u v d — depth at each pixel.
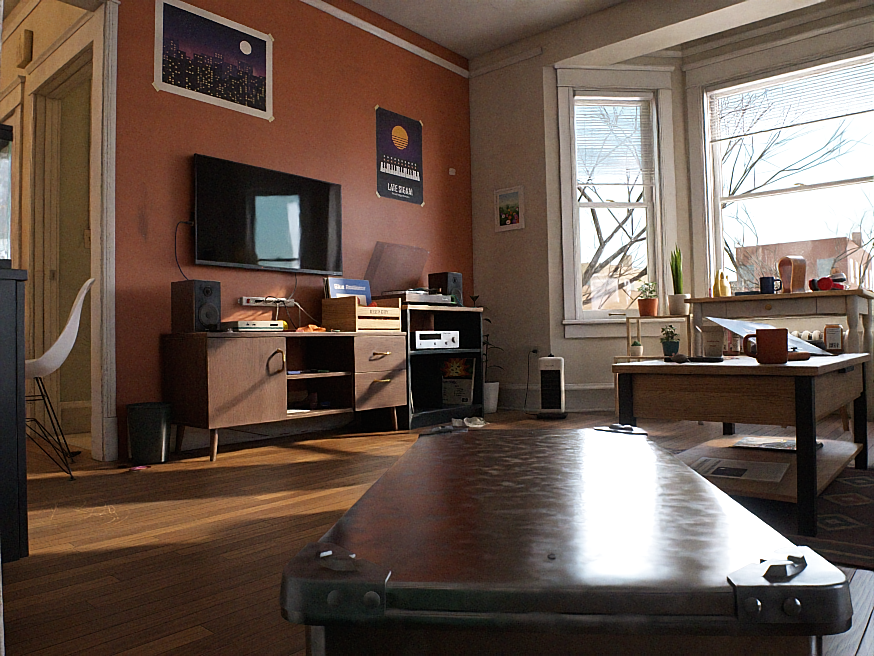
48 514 1.969
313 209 3.780
